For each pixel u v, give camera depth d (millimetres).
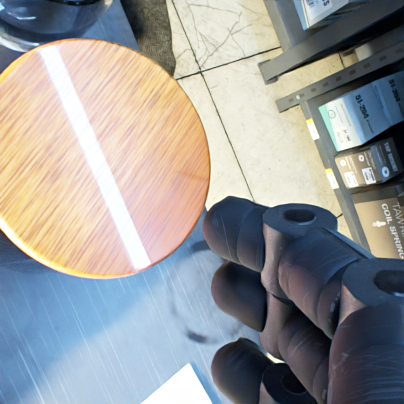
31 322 298
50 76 193
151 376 332
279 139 1599
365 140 1478
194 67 1468
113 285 326
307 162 1647
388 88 1562
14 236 180
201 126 226
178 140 219
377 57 1262
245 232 105
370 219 1529
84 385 309
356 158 1477
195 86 1462
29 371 294
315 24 1464
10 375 289
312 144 1669
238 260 110
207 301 360
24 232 181
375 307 74
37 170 186
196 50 1480
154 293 340
